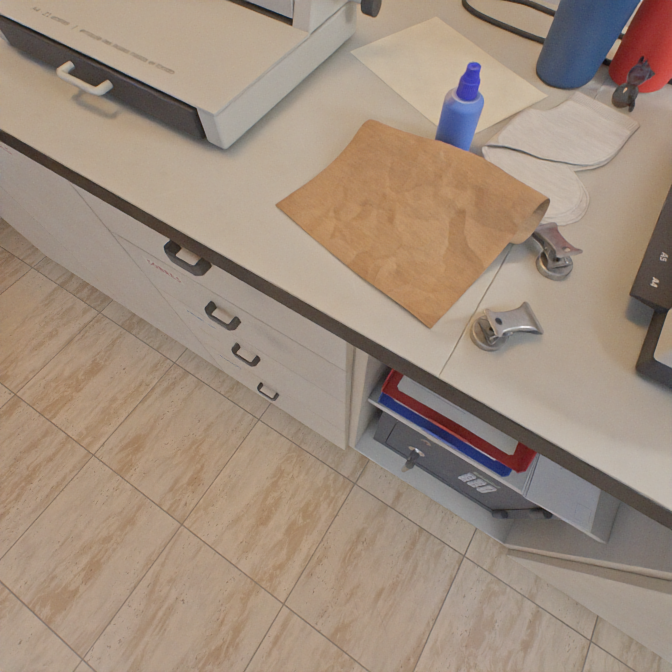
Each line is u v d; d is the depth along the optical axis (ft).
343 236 1.203
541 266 1.144
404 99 1.493
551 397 1.001
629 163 1.360
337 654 3.150
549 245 1.121
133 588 3.326
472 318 1.096
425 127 1.427
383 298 1.119
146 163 1.336
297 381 2.335
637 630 2.655
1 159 2.022
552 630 3.232
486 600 3.315
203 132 1.327
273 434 3.886
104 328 4.357
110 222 1.831
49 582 3.340
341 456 3.804
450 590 3.342
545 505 2.083
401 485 3.697
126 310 4.455
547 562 2.601
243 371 3.173
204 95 1.246
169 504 3.605
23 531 3.501
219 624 3.225
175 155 1.353
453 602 3.306
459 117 1.209
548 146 1.351
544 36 1.678
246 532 3.514
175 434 3.874
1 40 1.620
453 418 2.060
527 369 1.033
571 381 1.020
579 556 2.203
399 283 1.132
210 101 1.234
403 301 1.100
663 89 1.533
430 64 1.585
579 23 1.332
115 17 1.422
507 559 3.445
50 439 3.841
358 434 3.172
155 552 3.440
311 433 3.894
